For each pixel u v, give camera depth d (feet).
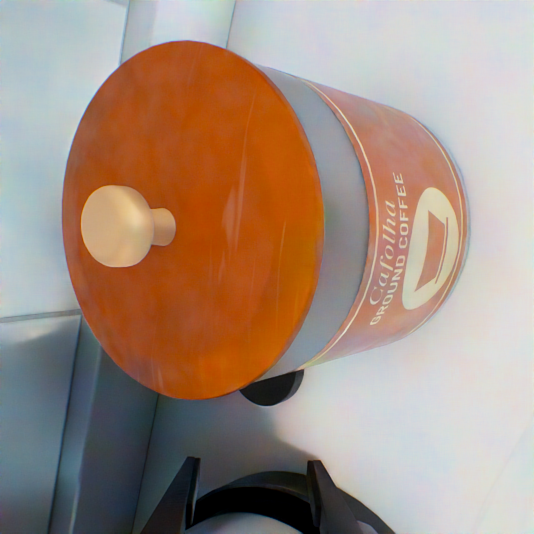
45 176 1.023
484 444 0.984
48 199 1.042
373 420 1.082
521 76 0.892
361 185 0.705
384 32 0.990
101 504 1.327
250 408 1.221
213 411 1.272
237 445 1.249
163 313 0.735
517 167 0.910
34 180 1.011
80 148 0.782
